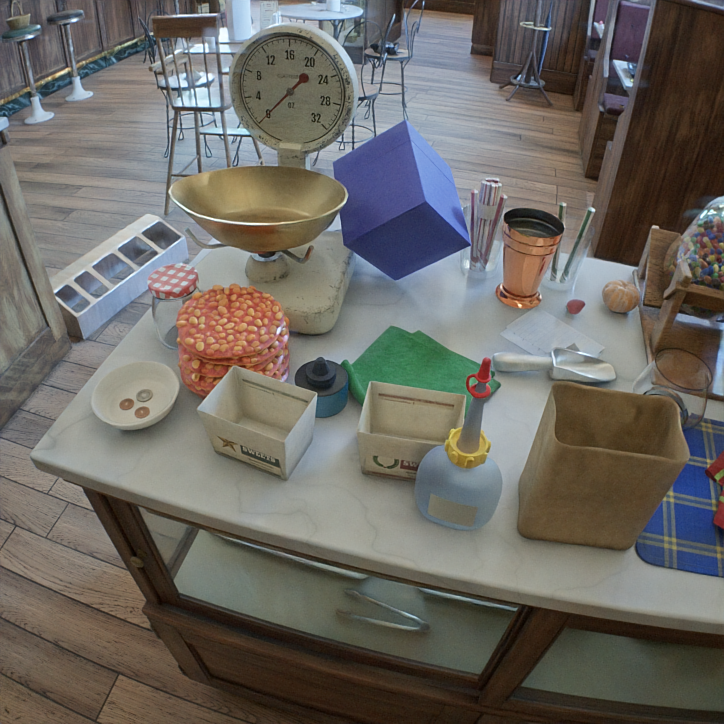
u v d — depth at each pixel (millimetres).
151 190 3143
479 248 917
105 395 686
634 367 776
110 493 625
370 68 5172
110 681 1232
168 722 1173
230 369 642
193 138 3745
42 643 1282
